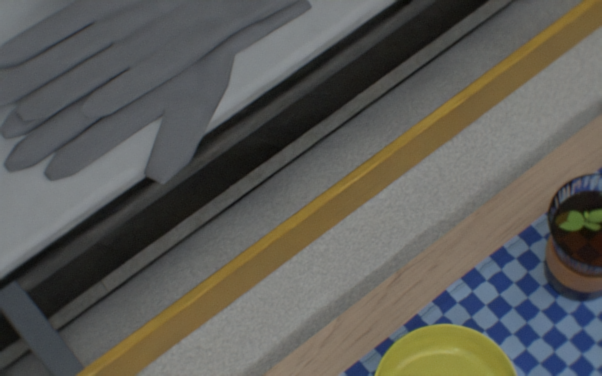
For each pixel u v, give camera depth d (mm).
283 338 1264
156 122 1217
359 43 1407
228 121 1415
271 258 1228
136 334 1165
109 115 1208
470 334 1195
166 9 1236
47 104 1193
